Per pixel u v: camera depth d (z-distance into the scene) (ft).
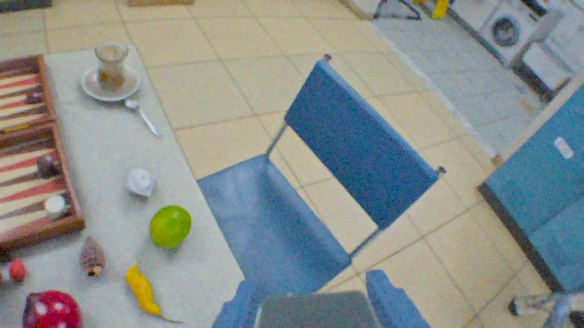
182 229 1.649
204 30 7.220
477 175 7.374
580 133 5.031
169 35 6.747
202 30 7.197
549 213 5.736
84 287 1.469
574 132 5.113
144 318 1.489
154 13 7.059
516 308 5.235
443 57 10.694
